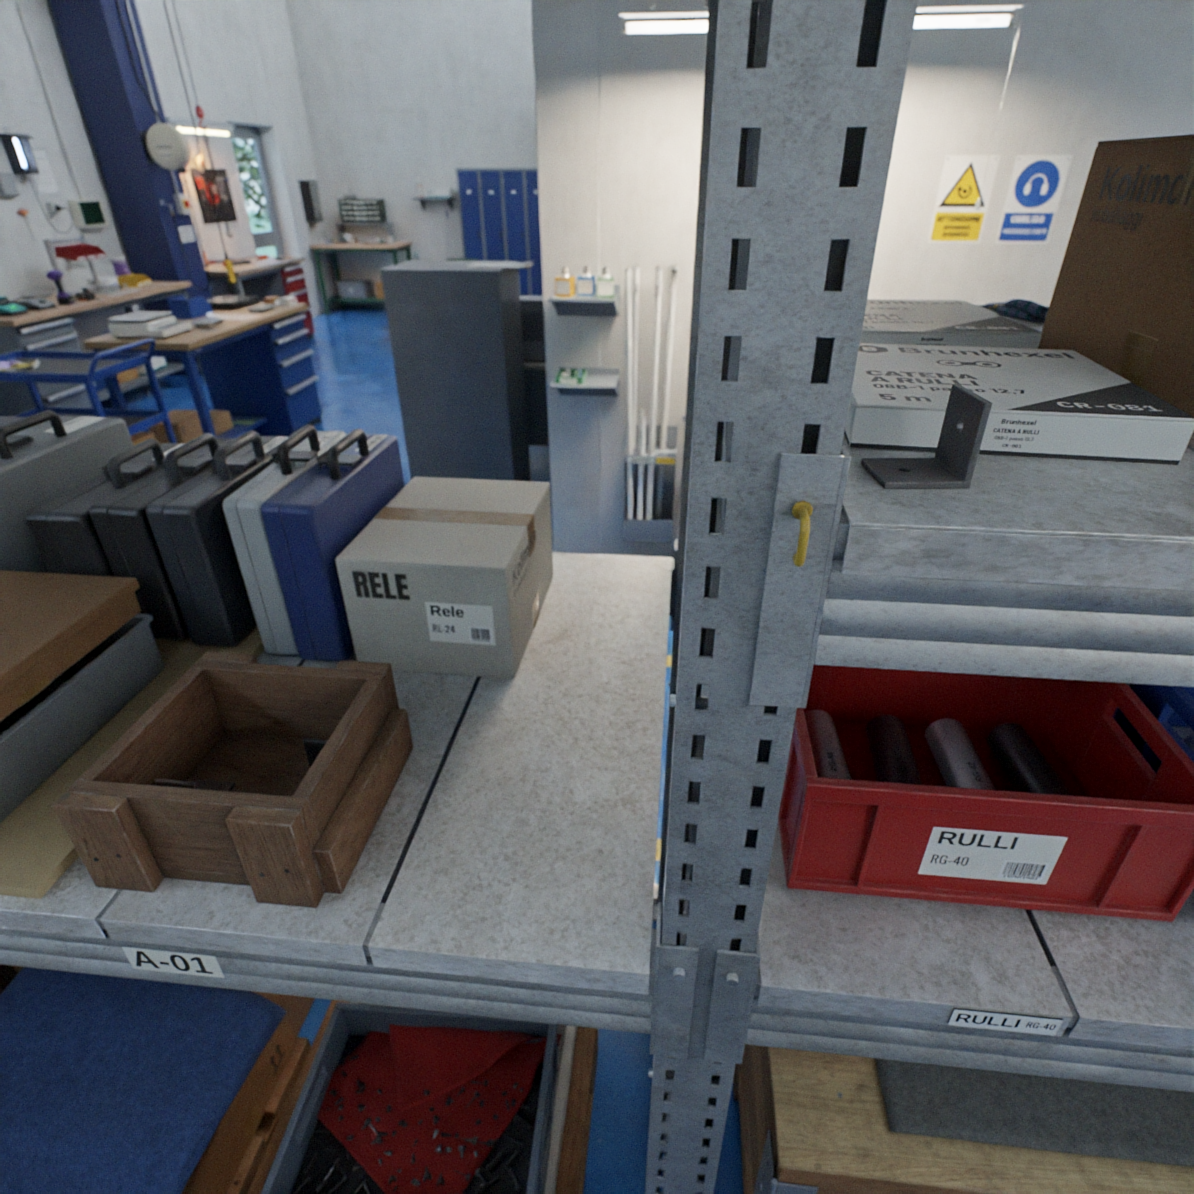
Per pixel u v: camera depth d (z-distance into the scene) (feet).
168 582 3.744
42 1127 3.662
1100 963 2.394
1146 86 8.450
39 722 2.994
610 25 8.687
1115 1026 2.247
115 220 21.538
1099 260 2.536
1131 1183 3.251
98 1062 3.949
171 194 21.522
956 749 2.979
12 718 3.243
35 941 2.692
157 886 2.647
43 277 19.231
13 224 18.299
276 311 16.730
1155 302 2.242
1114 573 1.485
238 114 27.064
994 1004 2.276
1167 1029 2.228
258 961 2.612
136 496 3.644
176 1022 4.102
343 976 2.582
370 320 32.438
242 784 3.019
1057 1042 2.331
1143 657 1.602
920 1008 2.305
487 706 3.551
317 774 2.558
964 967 2.382
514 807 2.985
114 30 19.112
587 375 10.732
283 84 29.901
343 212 32.740
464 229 31.843
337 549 3.644
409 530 3.769
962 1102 3.518
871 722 3.175
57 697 3.045
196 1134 3.630
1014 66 8.484
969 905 2.584
